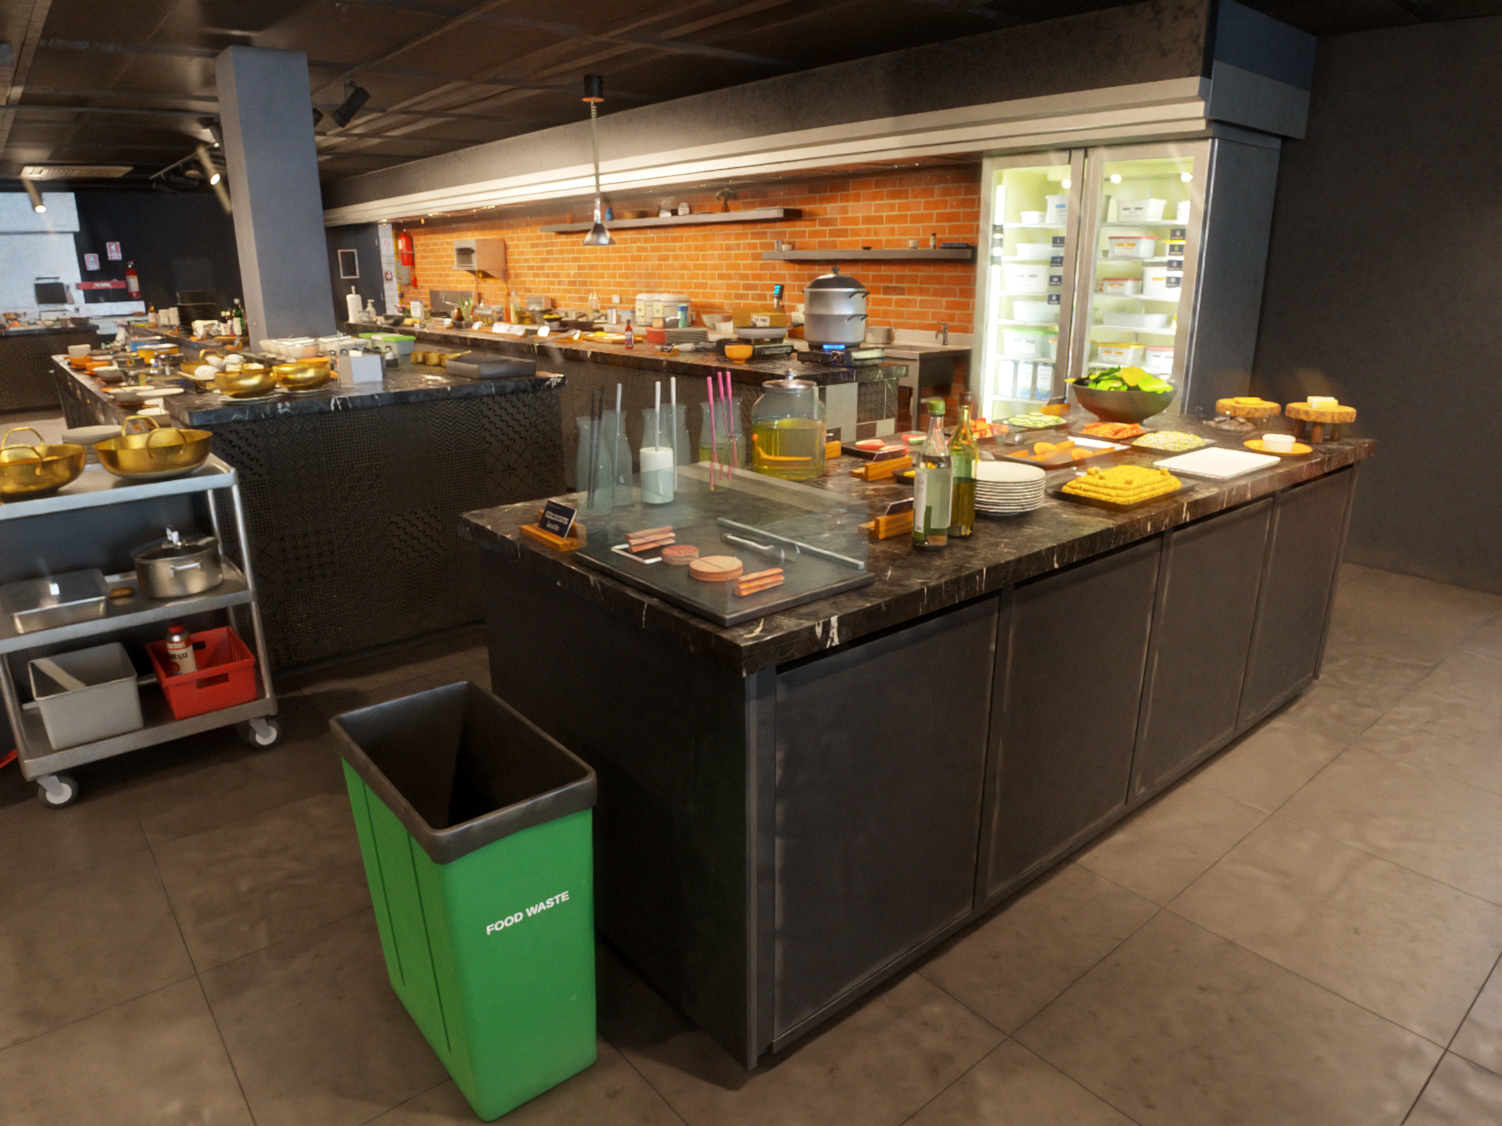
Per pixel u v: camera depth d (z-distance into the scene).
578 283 9.849
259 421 3.132
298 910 2.182
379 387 3.501
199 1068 1.729
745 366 4.567
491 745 1.895
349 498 3.387
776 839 1.573
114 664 2.899
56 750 2.572
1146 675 2.324
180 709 2.751
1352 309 4.473
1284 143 4.548
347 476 3.364
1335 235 4.462
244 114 4.546
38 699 2.504
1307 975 1.952
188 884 2.267
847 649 1.578
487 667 3.528
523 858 1.523
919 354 5.793
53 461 2.429
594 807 1.929
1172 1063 1.742
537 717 2.058
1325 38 4.305
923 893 1.905
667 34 4.705
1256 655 2.794
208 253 12.986
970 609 1.774
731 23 4.286
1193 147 4.165
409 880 1.594
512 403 3.707
